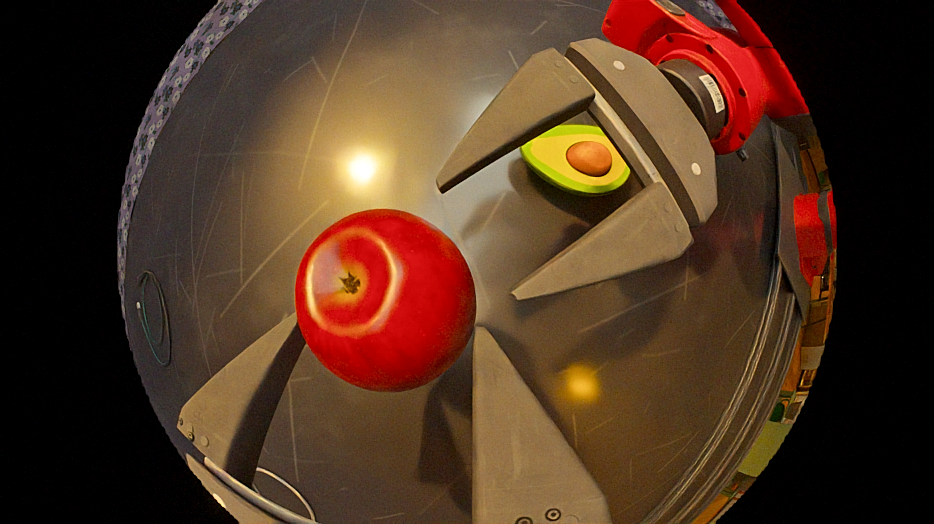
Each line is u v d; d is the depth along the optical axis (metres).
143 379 0.159
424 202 0.254
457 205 0.257
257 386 0.073
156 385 0.180
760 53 0.070
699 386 0.260
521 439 0.069
